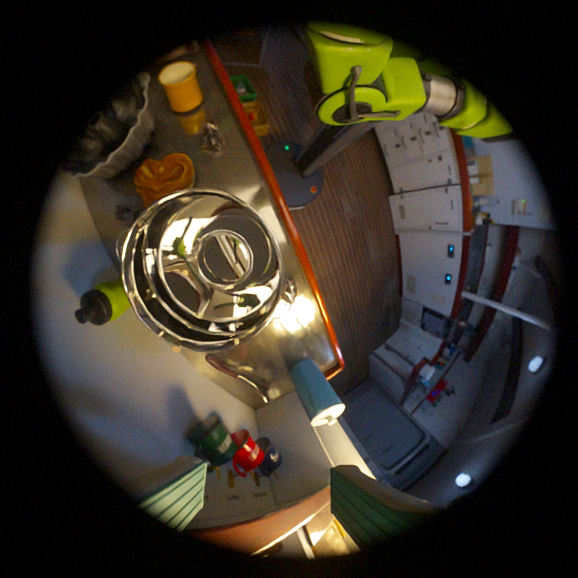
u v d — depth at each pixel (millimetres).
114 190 170
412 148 890
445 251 1161
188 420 232
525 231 570
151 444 119
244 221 203
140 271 140
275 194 300
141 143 141
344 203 1333
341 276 1590
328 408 339
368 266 1697
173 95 112
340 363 582
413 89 62
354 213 1407
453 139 526
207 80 144
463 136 488
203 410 298
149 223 123
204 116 193
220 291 333
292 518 53
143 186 180
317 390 400
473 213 768
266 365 483
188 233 223
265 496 204
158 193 199
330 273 1526
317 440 369
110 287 143
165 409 198
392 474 1008
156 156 190
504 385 602
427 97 65
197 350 169
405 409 1761
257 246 259
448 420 1208
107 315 130
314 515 70
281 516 50
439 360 1882
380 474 1063
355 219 1434
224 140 238
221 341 199
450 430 1073
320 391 397
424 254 1437
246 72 545
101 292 125
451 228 995
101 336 142
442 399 1523
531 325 529
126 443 83
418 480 752
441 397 1549
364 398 2344
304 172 843
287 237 374
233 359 429
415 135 775
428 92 59
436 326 1637
